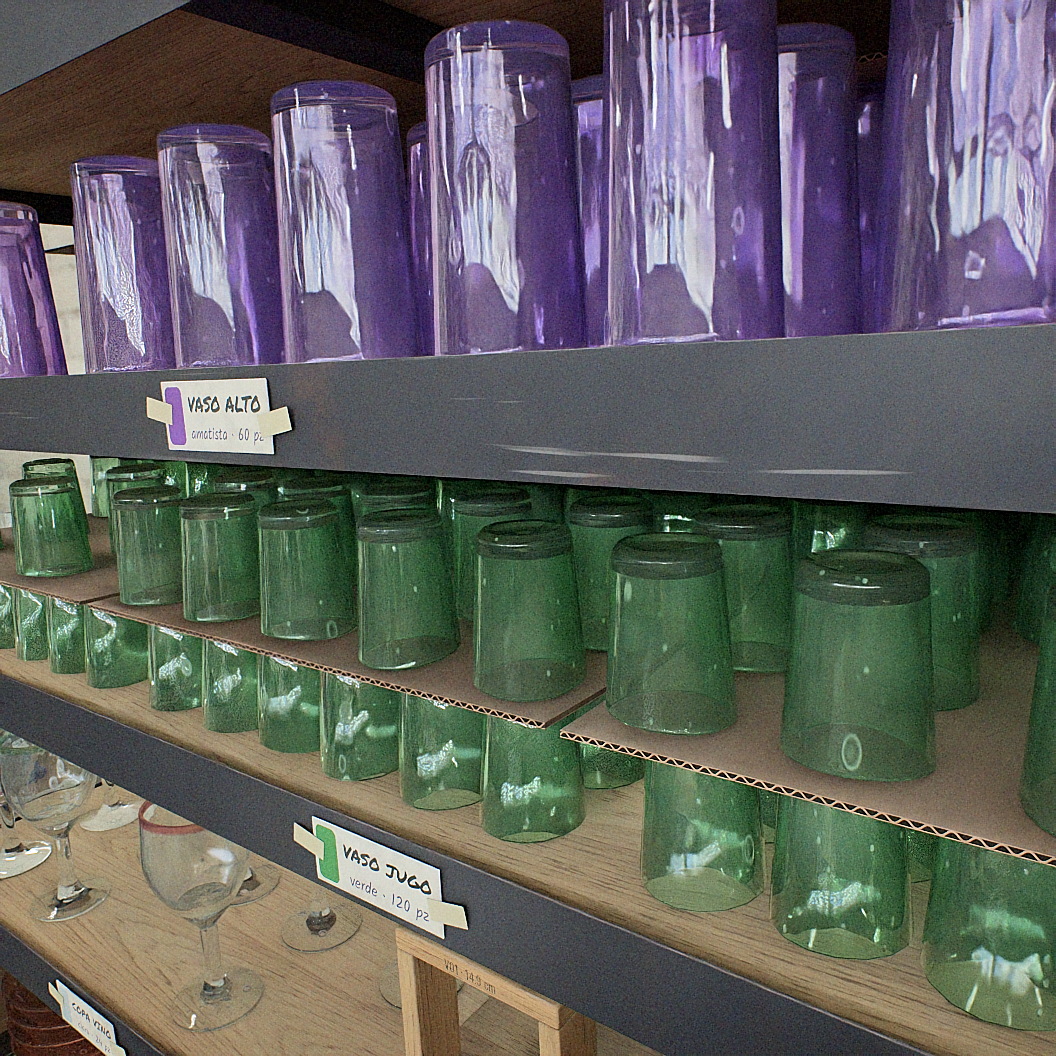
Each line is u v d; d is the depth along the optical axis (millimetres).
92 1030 766
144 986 778
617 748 377
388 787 526
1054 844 287
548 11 564
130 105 719
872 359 275
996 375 255
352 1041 704
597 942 391
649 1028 382
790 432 295
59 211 1064
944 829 300
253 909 881
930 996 339
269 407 458
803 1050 337
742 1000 350
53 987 803
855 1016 331
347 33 518
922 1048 315
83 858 990
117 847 1009
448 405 385
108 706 676
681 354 313
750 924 386
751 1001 347
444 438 390
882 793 323
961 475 265
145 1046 711
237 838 562
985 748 354
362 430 421
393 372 401
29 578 741
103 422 567
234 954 815
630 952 380
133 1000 762
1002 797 317
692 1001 365
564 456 352
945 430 266
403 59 567
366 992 758
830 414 286
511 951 426
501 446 371
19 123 755
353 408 422
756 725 387
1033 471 254
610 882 422
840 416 284
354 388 419
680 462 322
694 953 369
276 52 614
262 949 820
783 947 371
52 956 825
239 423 475
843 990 344
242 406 470
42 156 871
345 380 422
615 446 337
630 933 378
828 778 336
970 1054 311
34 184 995
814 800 327
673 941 378
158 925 863
